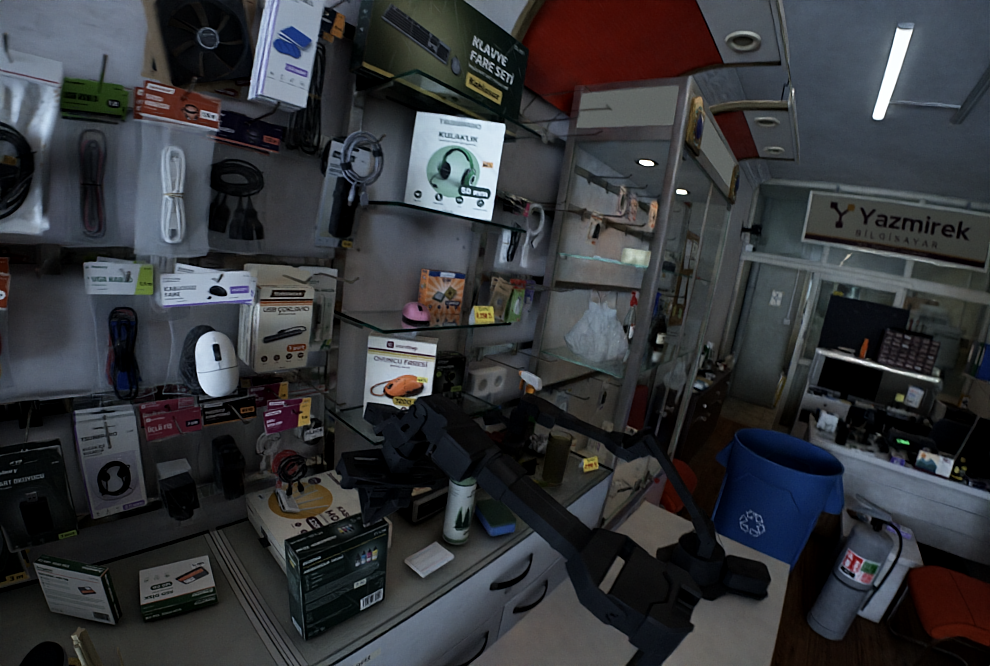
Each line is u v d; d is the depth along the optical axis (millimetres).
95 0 416
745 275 5431
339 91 749
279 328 656
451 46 810
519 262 1339
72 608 442
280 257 732
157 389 608
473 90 890
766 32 1084
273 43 498
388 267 954
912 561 1618
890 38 1561
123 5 445
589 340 1751
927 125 2220
